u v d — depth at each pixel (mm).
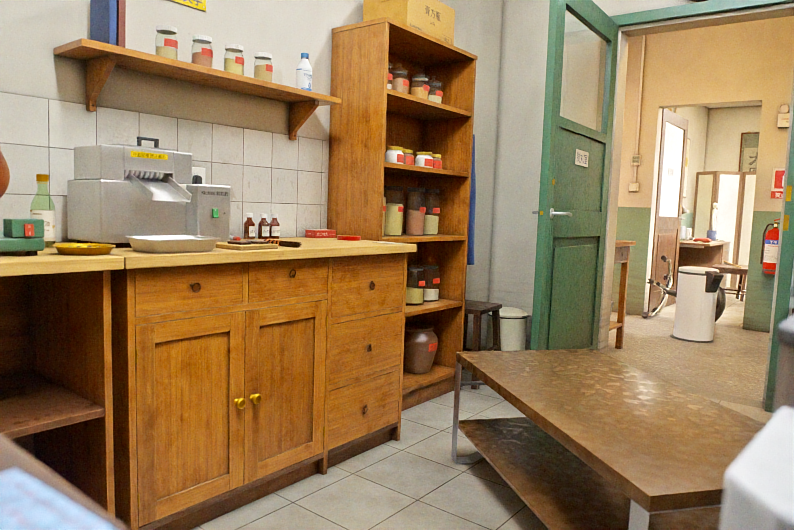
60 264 1374
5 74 1727
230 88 2296
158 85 2110
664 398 1818
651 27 3402
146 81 2073
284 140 2581
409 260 3367
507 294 4061
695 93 5592
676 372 3836
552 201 2850
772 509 335
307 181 2708
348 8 2824
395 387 2498
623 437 1485
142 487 1621
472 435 2212
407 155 2955
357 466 2282
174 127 2167
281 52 2532
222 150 2338
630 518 1234
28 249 1416
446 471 2266
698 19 3233
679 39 5652
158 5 2081
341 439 2257
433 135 3313
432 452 2441
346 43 2698
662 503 1183
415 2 2735
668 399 1809
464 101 3178
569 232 3074
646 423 1591
